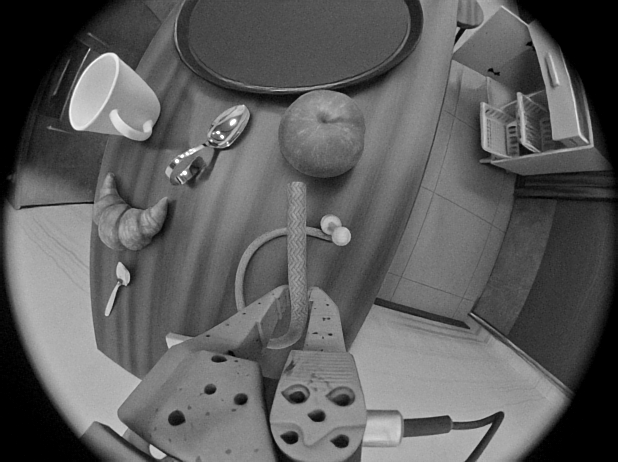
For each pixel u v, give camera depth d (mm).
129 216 204
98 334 279
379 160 234
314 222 245
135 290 261
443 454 304
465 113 1185
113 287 262
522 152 1059
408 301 1378
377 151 233
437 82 217
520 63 703
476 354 910
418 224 1303
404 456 306
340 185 239
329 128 160
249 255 241
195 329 267
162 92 220
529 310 885
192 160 235
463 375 688
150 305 264
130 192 240
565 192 768
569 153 520
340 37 206
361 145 175
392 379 602
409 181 237
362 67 212
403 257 1334
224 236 248
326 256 250
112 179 221
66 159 674
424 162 233
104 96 164
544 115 708
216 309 262
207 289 258
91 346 290
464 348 961
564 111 421
